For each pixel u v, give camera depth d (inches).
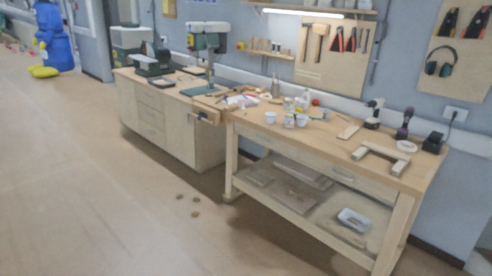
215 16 118.35
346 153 64.40
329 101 90.60
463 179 73.14
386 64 78.31
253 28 106.43
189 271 74.78
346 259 80.84
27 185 103.51
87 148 129.97
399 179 55.80
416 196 53.35
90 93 199.23
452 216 77.37
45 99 184.18
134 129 141.13
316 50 88.34
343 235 72.05
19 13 324.51
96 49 213.27
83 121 156.33
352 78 85.27
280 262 78.81
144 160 123.10
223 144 119.92
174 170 117.13
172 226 88.95
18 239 81.83
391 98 79.89
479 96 65.85
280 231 89.28
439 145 66.12
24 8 314.13
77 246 80.00
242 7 107.27
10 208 92.83
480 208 72.66
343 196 88.30
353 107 85.75
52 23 213.81
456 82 67.95
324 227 75.34
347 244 70.73
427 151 67.02
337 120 82.52
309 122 80.04
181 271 74.65
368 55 80.32
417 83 74.34
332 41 85.05
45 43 215.42
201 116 86.32
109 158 123.20
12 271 73.45
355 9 73.98
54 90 201.34
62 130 145.10
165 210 95.33
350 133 73.45
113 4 206.26
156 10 146.12
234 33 113.69
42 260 75.68
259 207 98.88
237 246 83.06
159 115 119.85
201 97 95.17
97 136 141.15
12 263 75.35
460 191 74.37
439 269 79.43
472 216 74.30
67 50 231.28
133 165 119.14
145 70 133.57
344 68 86.10
